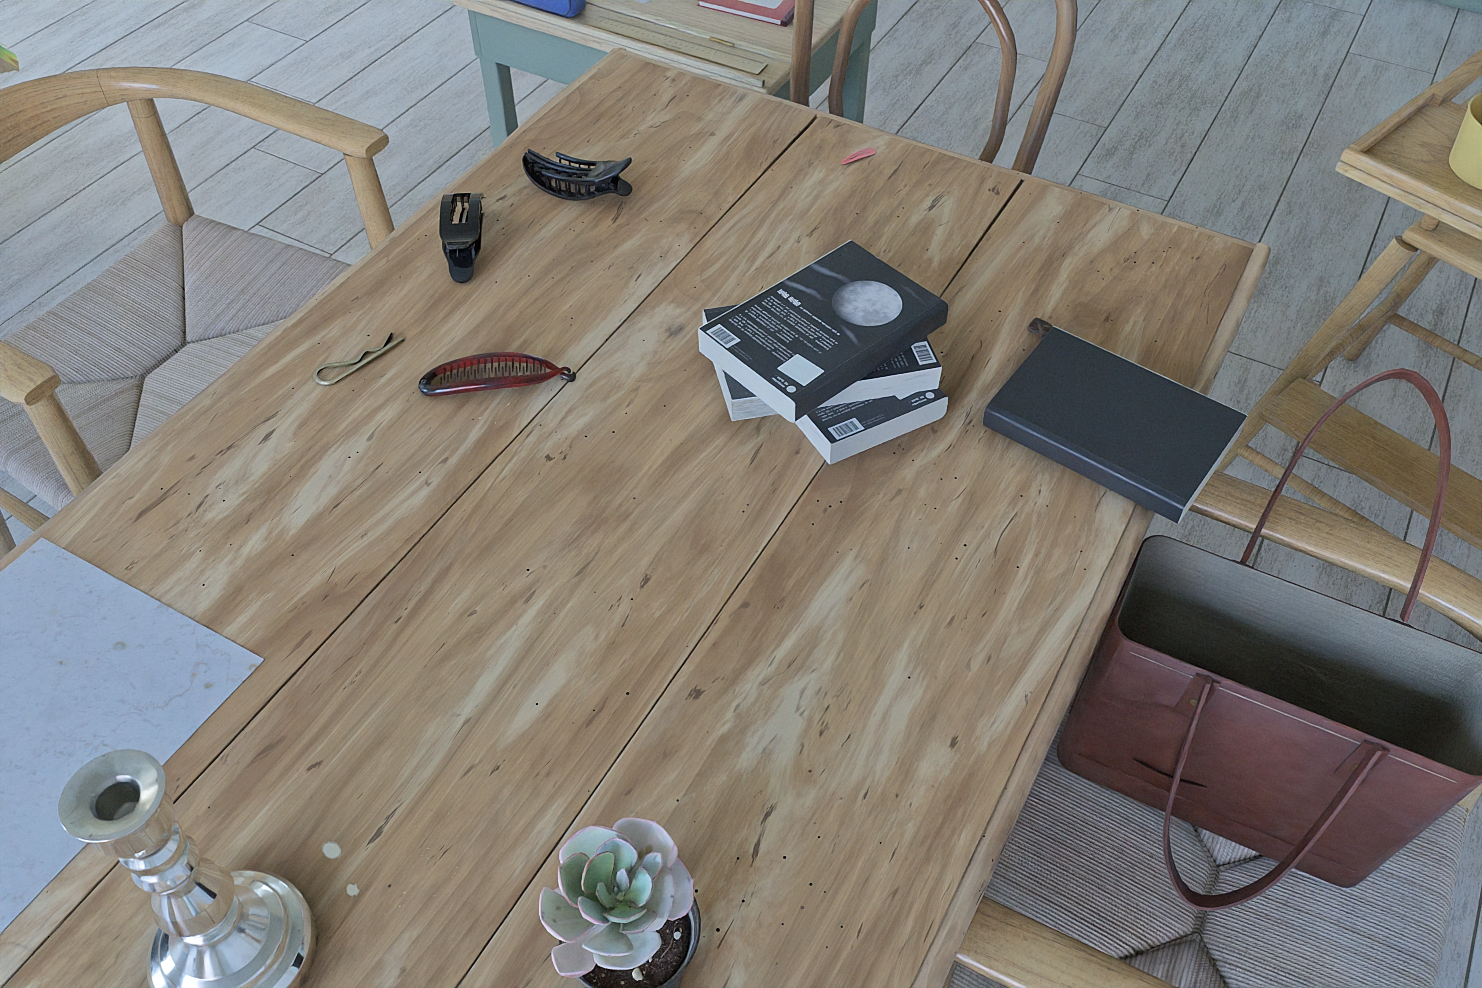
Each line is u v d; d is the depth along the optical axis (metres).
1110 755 1.233
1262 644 1.198
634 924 0.746
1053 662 1.009
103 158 2.775
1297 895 1.226
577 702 0.983
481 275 1.322
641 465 1.147
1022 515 1.109
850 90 2.306
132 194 2.689
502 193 1.417
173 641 1.018
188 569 1.067
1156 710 1.142
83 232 2.603
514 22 2.060
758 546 1.086
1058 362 1.189
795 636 1.024
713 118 1.519
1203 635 1.227
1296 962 1.182
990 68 3.033
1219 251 1.356
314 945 0.852
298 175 2.736
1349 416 1.836
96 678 0.994
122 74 1.692
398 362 1.235
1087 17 3.197
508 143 1.481
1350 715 1.213
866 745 0.959
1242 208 2.672
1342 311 1.809
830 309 1.166
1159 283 1.319
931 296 1.177
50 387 1.317
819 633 1.026
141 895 0.879
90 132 2.841
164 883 0.730
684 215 1.391
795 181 1.436
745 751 0.955
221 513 1.107
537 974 0.844
